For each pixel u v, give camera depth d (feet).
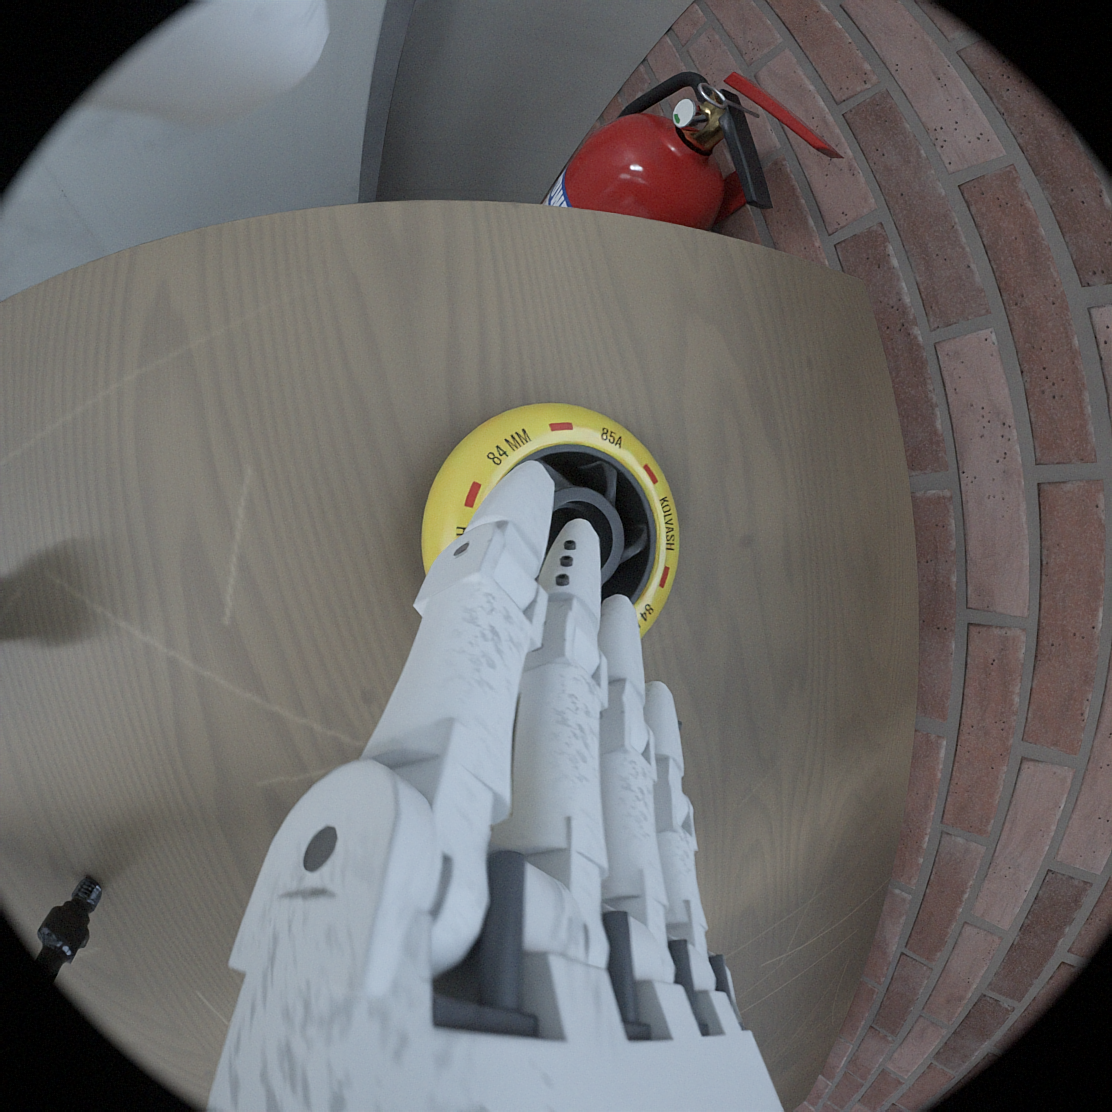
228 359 0.351
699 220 1.080
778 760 0.668
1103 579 0.561
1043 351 0.591
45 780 0.254
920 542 1.015
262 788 0.369
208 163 1.050
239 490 0.364
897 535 0.817
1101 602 0.568
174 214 1.213
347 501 0.408
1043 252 0.499
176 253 0.312
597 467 0.452
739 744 0.626
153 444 0.324
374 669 0.421
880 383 0.796
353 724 0.411
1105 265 0.377
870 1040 1.117
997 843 0.802
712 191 1.020
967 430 0.823
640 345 0.540
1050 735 0.688
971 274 0.683
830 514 0.704
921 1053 0.836
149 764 0.318
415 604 0.190
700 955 0.174
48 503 0.272
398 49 0.881
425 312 0.431
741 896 0.660
